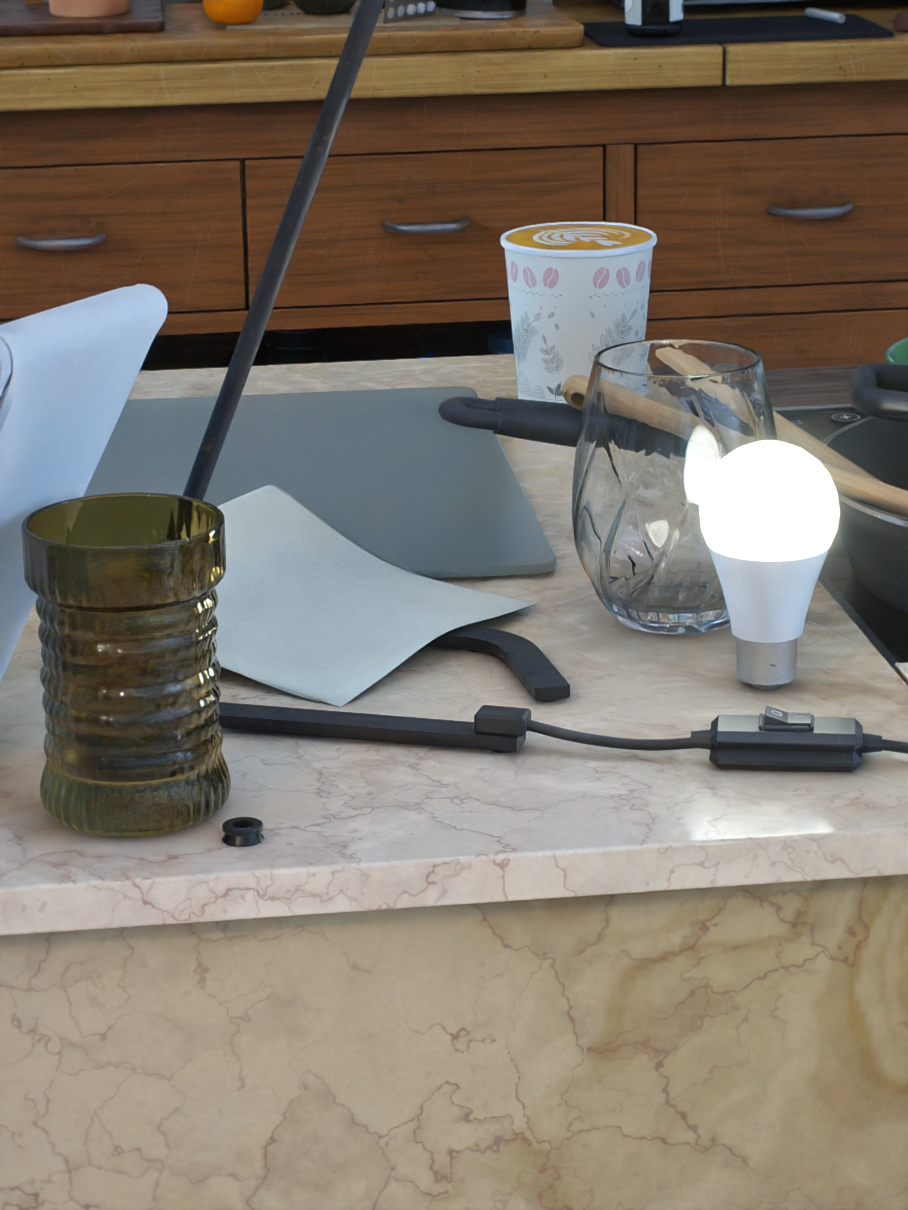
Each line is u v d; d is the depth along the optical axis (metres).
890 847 1.194
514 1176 1.238
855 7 3.406
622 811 1.215
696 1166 1.247
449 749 1.285
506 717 1.273
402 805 1.225
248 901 1.166
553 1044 1.222
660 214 3.204
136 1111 1.207
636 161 3.184
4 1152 1.205
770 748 1.251
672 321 3.240
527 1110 1.230
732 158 3.196
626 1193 1.247
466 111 3.145
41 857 1.179
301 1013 1.204
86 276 3.144
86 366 1.185
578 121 3.163
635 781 1.246
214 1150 1.217
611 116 3.166
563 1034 1.221
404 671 1.382
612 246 1.749
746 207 3.213
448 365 1.950
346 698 1.343
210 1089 1.208
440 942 1.202
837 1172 1.257
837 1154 1.254
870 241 3.242
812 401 1.918
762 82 3.127
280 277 1.258
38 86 3.037
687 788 1.238
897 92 3.198
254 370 1.945
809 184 3.215
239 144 3.124
